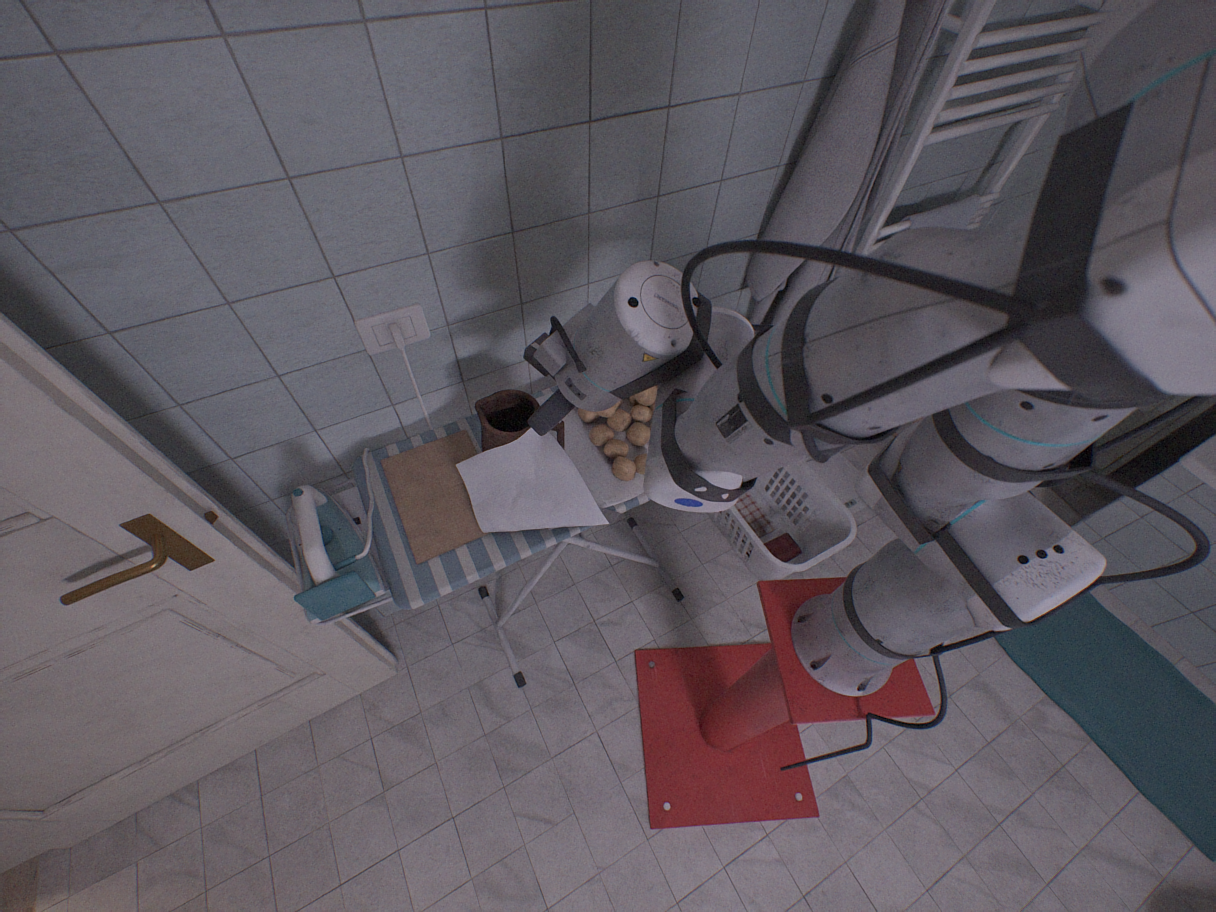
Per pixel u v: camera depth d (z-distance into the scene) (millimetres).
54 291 654
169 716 1140
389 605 1671
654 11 751
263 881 1311
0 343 522
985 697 1638
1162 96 190
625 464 983
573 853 1368
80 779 1140
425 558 902
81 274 655
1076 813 1464
